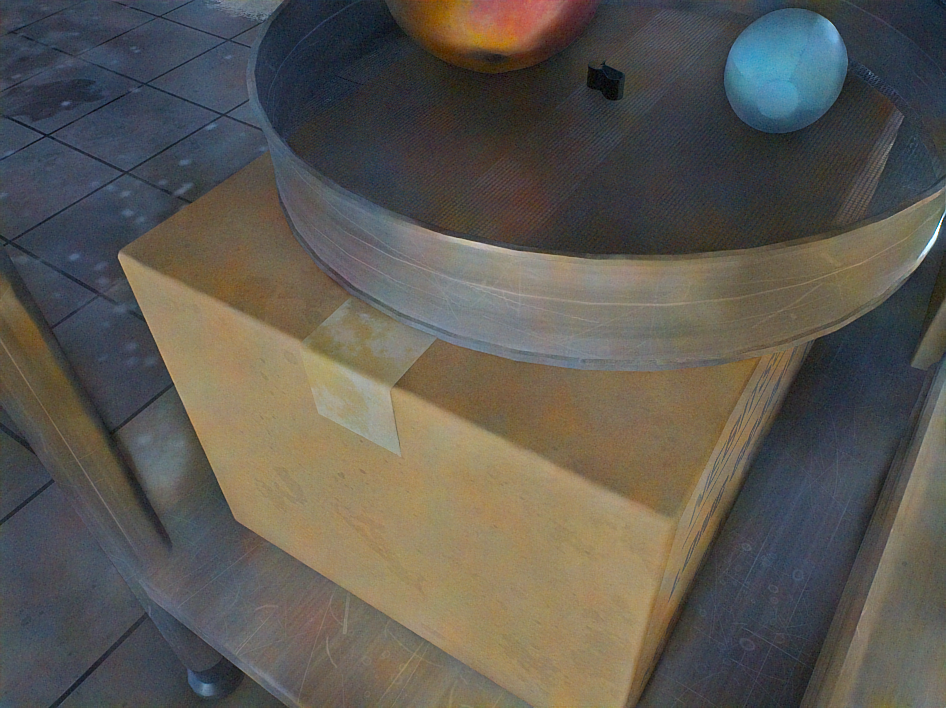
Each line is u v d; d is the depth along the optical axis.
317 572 0.533
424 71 0.505
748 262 0.290
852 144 0.434
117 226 1.136
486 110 0.457
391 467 0.367
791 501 0.560
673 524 0.279
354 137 0.454
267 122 0.353
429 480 0.354
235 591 0.525
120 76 1.446
